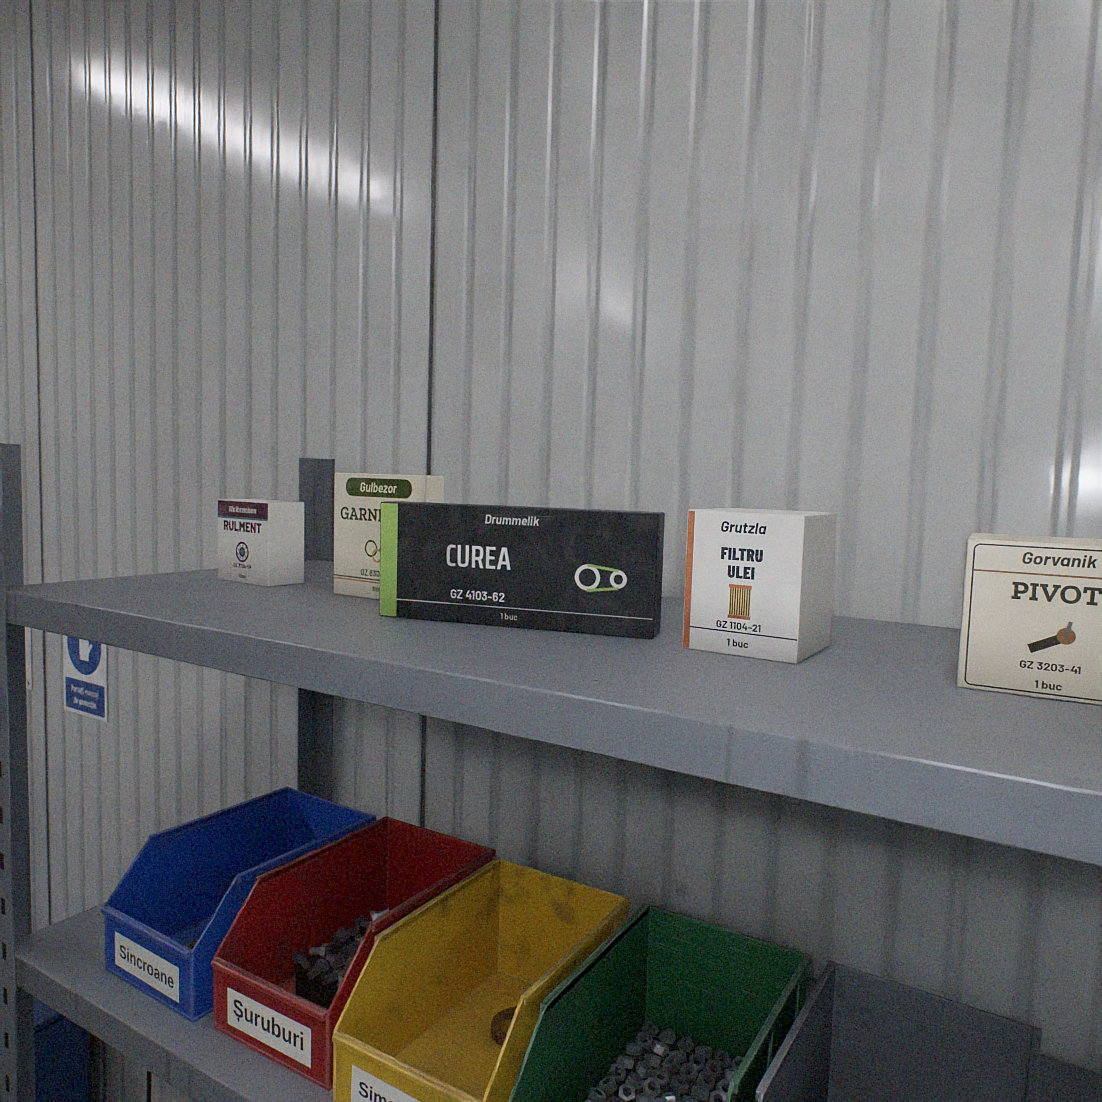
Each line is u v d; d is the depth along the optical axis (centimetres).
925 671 61.0
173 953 80.6
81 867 168.4
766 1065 62.7
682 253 94.9
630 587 70.2
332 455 125.4
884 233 83.7
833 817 89.6
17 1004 93.4
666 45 94.5
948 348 81.3
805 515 61.4
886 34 82.6
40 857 176.6
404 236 115.9
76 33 153.5
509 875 87.3
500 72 106.3
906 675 59.5
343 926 92.4
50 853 174.4
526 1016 65.2
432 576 75.6
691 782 97.9
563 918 84.2
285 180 127.4
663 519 71.5
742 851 95.1
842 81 85.0
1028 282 77.5
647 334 97.7
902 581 84.6
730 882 96.1
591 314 101.4
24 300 167.8
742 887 95.4
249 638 66.9
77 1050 159.7
